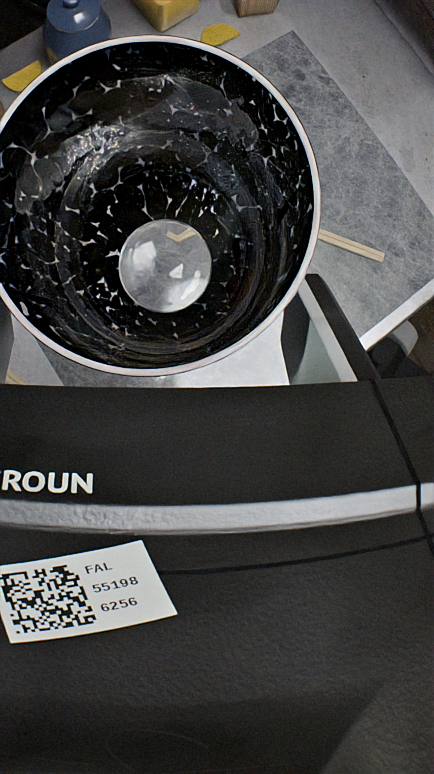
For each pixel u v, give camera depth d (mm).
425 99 610
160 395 86
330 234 561
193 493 70
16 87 591
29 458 74
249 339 125
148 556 64
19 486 70
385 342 1289
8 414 81
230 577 61
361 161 586
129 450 76
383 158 588
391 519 68
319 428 80
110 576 61
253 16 626
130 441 78
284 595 58
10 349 150
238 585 60
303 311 136
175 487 71
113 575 61
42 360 529
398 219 572
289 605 57
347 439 78
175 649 52
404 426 79
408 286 555
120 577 61
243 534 67
